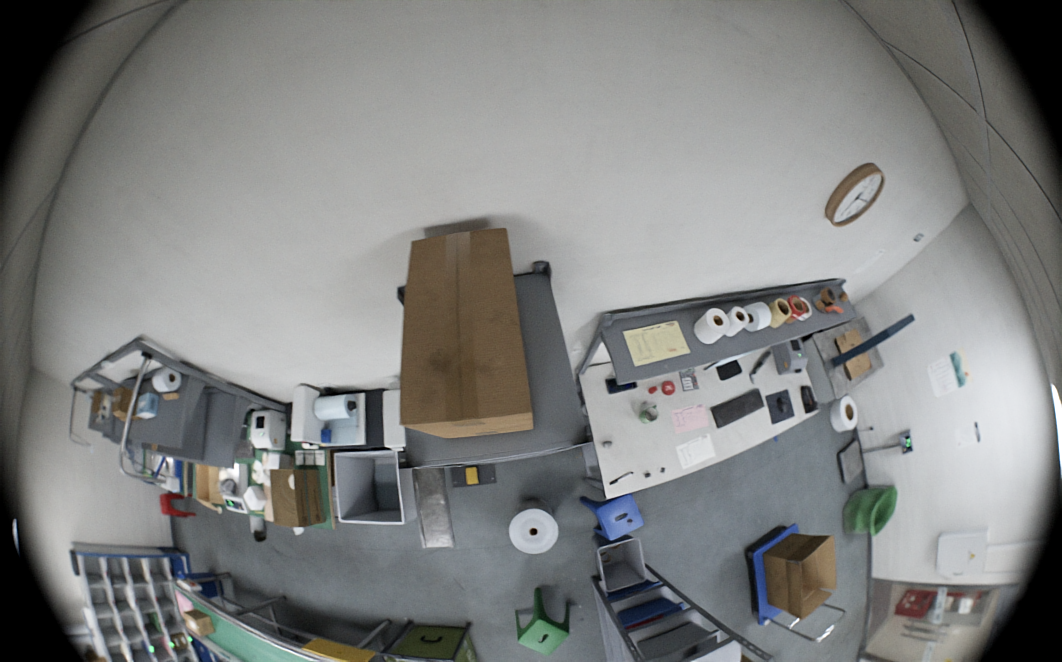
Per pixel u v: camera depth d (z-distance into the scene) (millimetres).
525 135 413
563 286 865
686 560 1712
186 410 674
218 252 409
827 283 1151
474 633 1474
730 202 605
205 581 892
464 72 296
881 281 1474
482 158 441
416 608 1551
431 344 423
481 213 557
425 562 1753
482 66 293
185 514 1375
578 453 2163
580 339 1283
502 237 513
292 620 1257
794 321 1074
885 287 1530
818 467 1912
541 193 536
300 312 704
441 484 1162
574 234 663
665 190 561
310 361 1002
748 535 1736
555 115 385
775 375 1584
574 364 1615
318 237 496
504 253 495
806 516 1707
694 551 1741
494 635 1472
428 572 1715
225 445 912
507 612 1579
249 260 472
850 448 1850
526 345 668
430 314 446
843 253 912
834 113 305
